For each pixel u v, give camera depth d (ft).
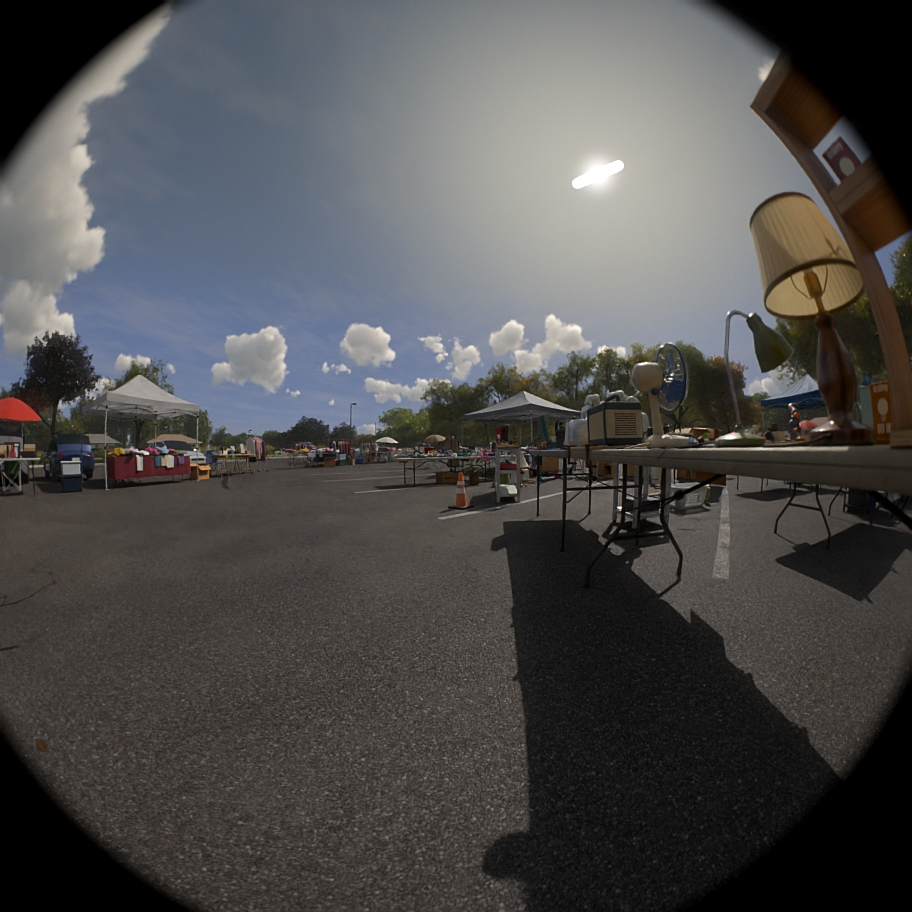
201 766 0.868
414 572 5.739
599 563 5.491
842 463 0.409
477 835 0.778
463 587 5.000
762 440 1.320
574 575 5.088
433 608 4.251
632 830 0.494
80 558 3.140
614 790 0.907
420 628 3.669
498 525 9.444
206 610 3.290
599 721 1.680
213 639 2.661
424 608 4.252
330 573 5.499
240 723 1.521
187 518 8.671
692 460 1.658
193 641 2.470
